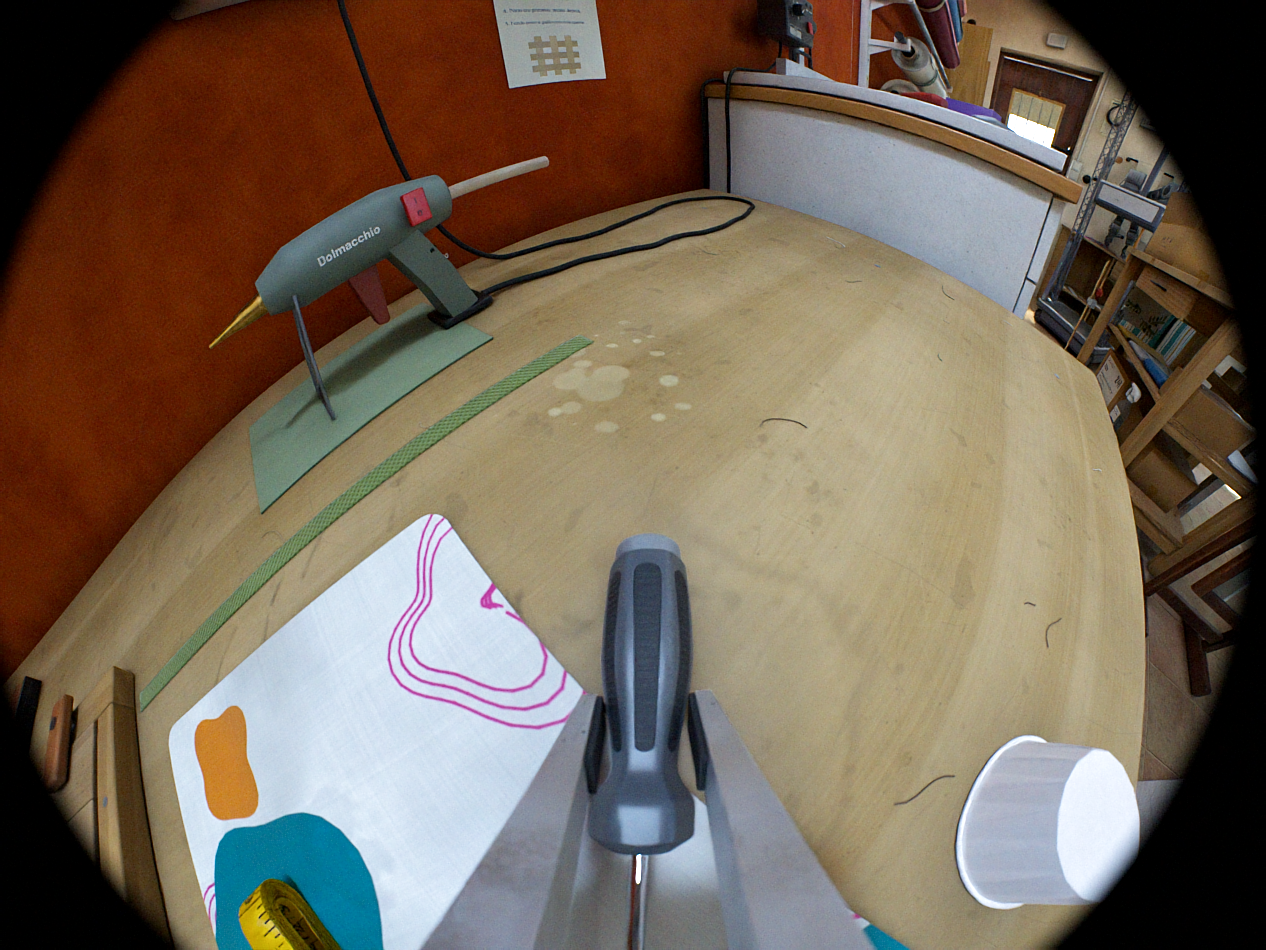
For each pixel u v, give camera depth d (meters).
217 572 0.165
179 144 0.110
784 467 0.182
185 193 0.140
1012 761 0.070
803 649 0.130
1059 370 0.228
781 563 0.153
